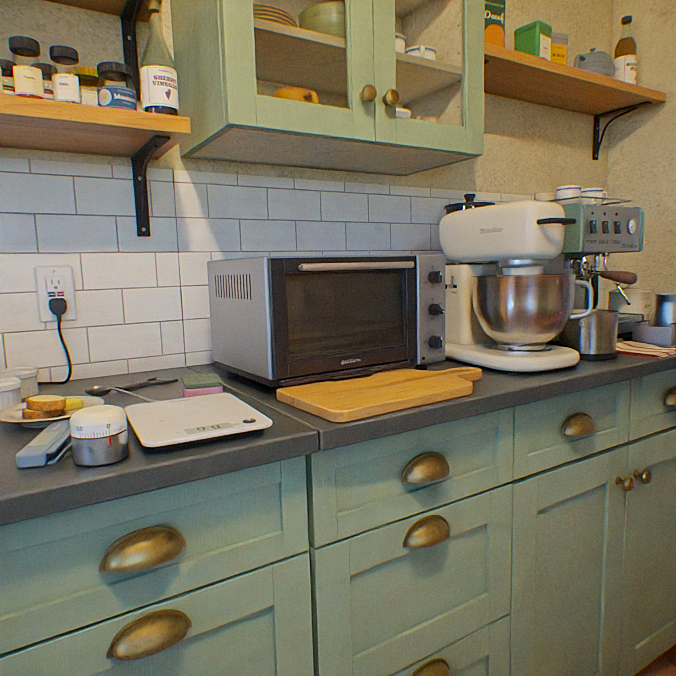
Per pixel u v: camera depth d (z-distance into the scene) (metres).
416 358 1.093
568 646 1.183
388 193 1.535
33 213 1.078
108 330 1.174
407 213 1.578
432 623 0.938
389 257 1.021
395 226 1.559
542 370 1.051
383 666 0.886
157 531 0.661
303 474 0.768
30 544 0.591
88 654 0.634
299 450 0.720
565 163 1.950
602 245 1.363
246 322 0.979
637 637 1.343
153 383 1.061
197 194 1.248
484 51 1.389
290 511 0.763
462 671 1.004
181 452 0.659
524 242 1.056
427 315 1.091
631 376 1.135
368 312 1.190
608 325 1.187
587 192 1.439
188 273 1.254
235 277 1.002
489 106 1.723
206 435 0.671
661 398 1.294
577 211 1.311
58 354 1.126
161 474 0.625
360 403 0.802
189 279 1.257
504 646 1.051
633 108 1.892
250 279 0.947
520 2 1.752
